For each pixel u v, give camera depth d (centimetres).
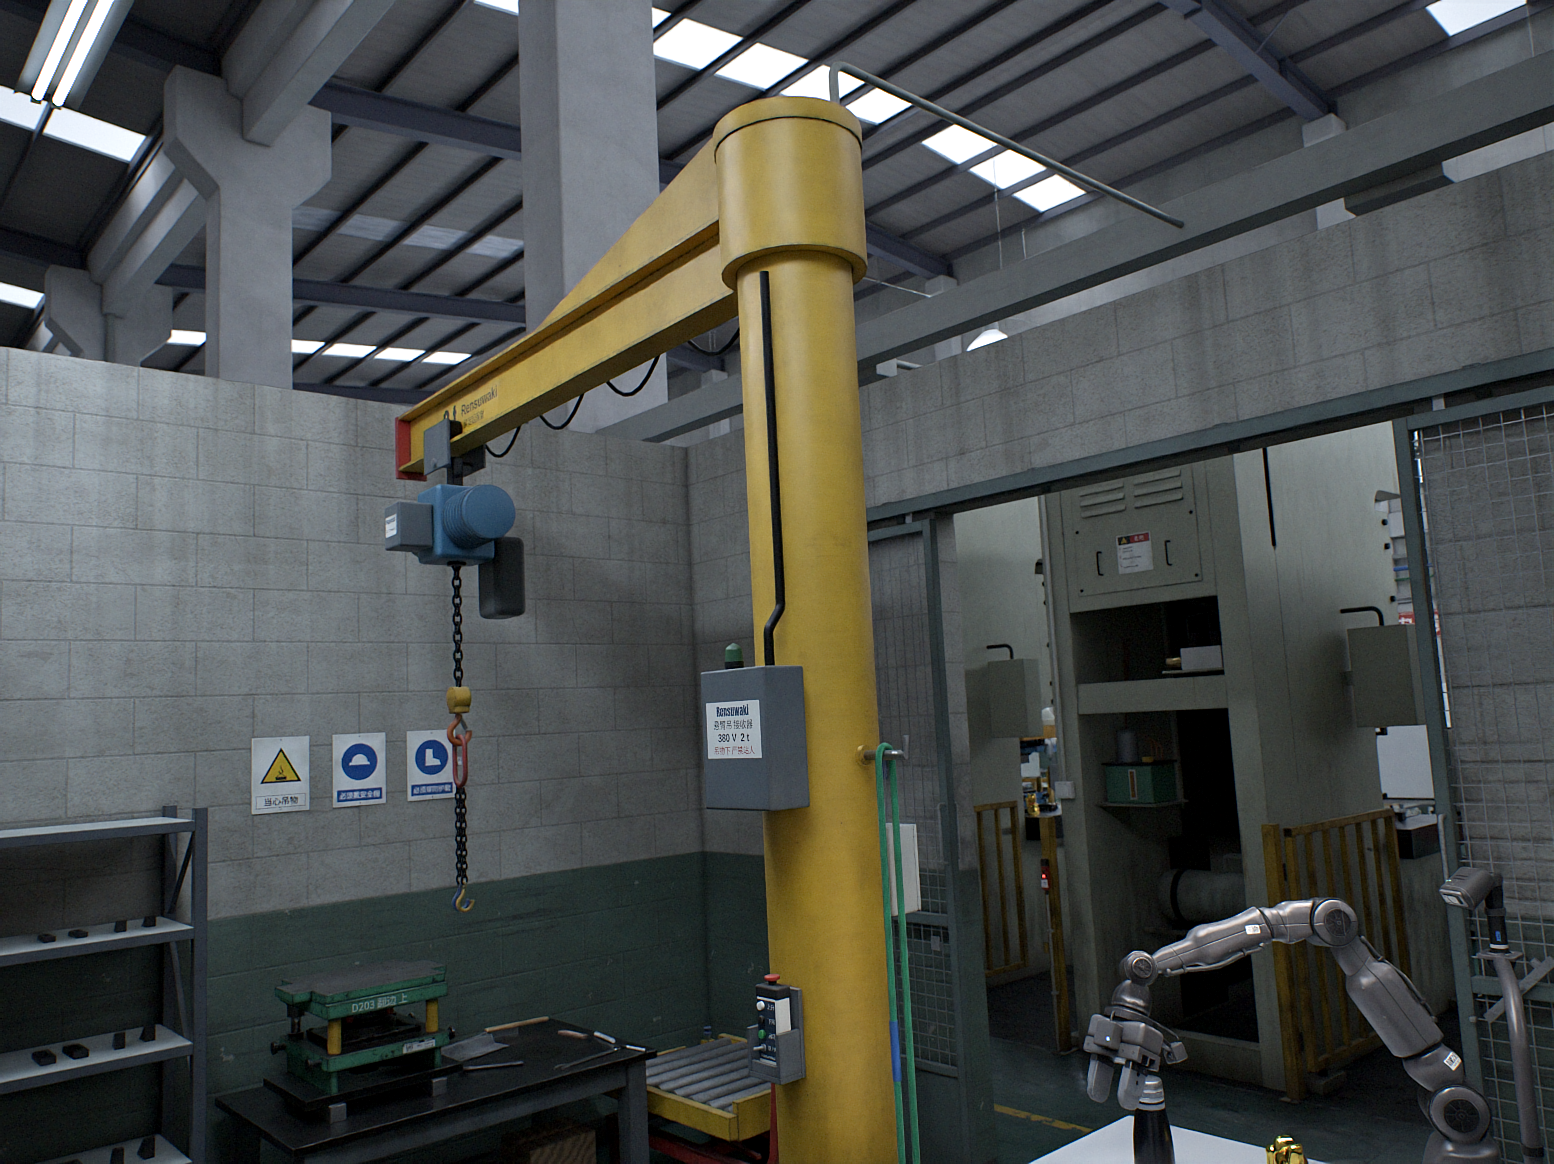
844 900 249.1
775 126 265.3
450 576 496.6
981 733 791.8
